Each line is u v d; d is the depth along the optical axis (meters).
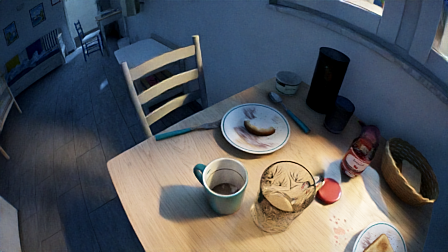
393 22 0.354
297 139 0.516
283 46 0.742
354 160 0.386
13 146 1.357
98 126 1.610
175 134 0.513
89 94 2.015
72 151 1.385
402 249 0.252
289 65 0.770
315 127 0.550
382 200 0.370
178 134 0.517
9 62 2.028
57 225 0.896
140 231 0.337
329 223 0.349
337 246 0.311
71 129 1.581
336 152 0.484
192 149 0.490
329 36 0.553
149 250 0.311
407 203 0.341
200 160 0.467
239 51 0.976
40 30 2.448
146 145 0.495
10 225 0.615
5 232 0.507
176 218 0.364
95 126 1.611
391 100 0.465
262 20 0.748
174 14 1.308
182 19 1.255
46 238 0.794
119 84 2.124
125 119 1.675
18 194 0.958
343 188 0.406
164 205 0.383
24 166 1.189
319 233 0.336
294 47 0.701
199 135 0.523
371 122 0.567
